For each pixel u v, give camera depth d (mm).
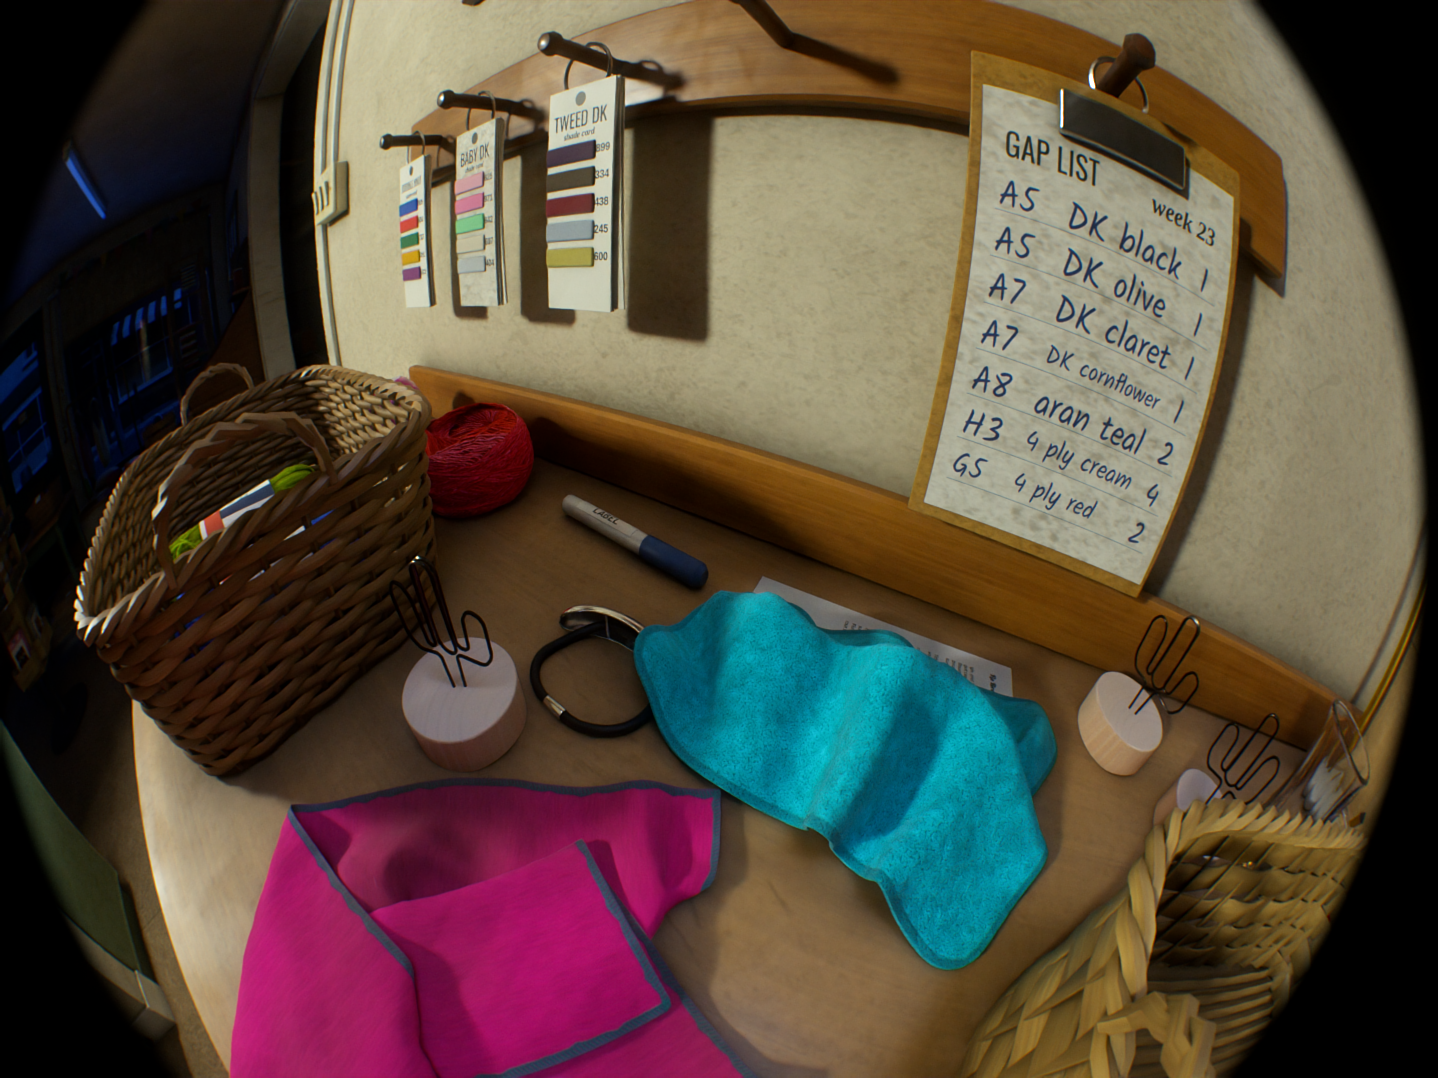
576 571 293
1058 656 237
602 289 277
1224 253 81
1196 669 171
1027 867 127
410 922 101
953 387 197
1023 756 160
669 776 183
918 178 199
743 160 244
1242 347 112
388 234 470
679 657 222
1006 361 178
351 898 98
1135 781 151
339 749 162
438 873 126
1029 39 110
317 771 149
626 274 324
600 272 272
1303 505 96
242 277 1183
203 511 260
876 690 164
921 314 234
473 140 273
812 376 287
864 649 192
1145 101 76
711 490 335
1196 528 169
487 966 99
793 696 195
